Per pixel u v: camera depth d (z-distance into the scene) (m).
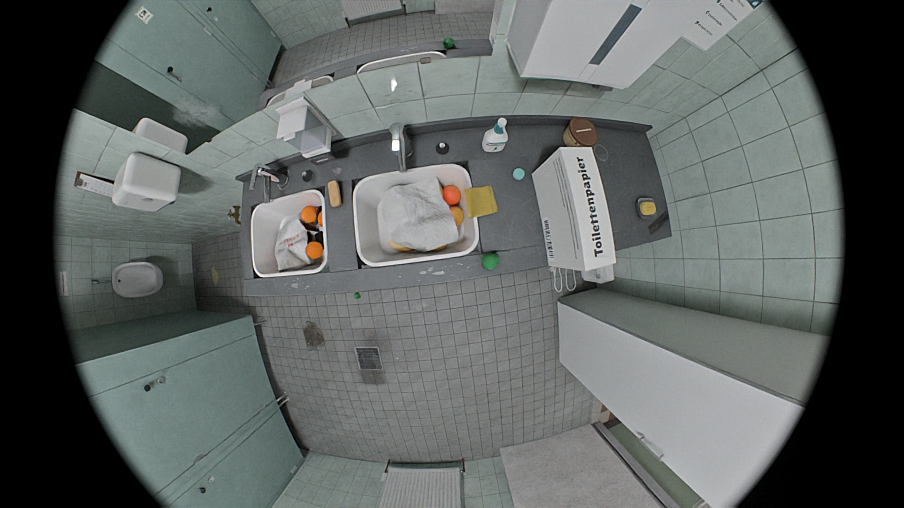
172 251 1.230
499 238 0.654
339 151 0.683
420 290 1.476
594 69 0.282
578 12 0.171
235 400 0.847
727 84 0.262
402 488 0.982
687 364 0.359
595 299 1.203
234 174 0.616
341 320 1.456
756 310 0.279
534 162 0.675
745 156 0.305
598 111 0.600
